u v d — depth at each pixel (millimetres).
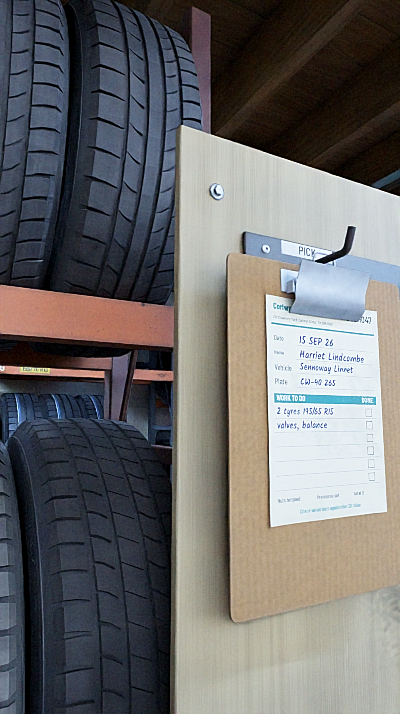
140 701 496
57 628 493
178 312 441
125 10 665
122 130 590
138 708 494
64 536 538
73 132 608
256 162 503
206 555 427
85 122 588
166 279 687
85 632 499
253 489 422
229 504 410
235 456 417
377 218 586
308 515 448
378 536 488
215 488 438
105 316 648
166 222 647
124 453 669
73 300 629
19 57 535
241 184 490
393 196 605
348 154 2162
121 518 576
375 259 576
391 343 532
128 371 954
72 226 612
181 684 403
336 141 1716
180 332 438
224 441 448
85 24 625
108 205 602
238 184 489
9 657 462
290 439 448
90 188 588
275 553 426
